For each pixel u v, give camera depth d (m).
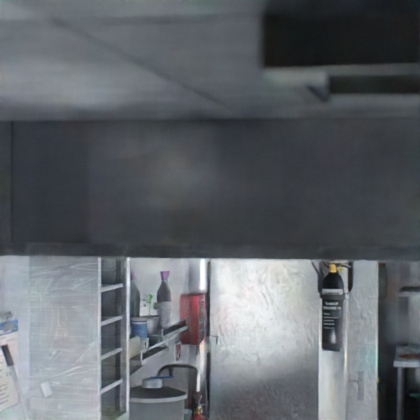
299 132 2.283
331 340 6.112
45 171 2.381
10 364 4.081
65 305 4.514
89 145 2.363
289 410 7.629
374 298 7.424
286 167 2.289
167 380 6.914
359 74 1.065
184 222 2.328
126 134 2.348
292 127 2.286
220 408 7.801
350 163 2.265
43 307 4.531
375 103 1.133
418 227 2.242
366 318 7.443
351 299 7.477
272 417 7.671
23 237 2.391
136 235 2.346
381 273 9.887
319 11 0.570
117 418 4.773
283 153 2.290
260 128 2.298
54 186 2.377
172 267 7.032
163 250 2.330
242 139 2.305
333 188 2.272
